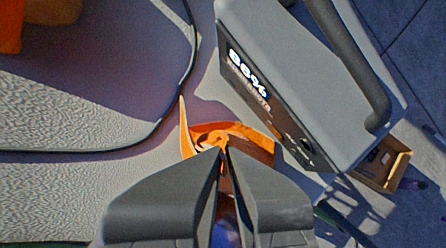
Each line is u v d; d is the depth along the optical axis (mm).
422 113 1487
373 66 290
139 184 68
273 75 245
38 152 305
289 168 431
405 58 1372
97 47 313
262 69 244
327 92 270
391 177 1374
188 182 76
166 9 330
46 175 312
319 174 458
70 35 308
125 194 62
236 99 377
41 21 298
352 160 297
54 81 306
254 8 226
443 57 1494
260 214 71
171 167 84
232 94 374
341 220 643
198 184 76
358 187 1368
